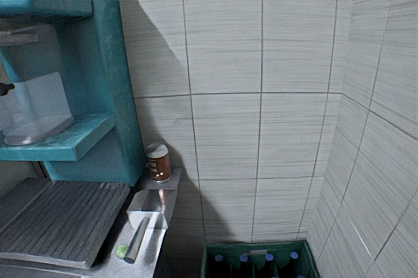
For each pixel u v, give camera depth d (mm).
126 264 406
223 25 523
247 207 803
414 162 324
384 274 382
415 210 318
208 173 736
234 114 635
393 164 378
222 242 907
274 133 657
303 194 765
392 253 366
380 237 406
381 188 414
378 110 422
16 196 602
